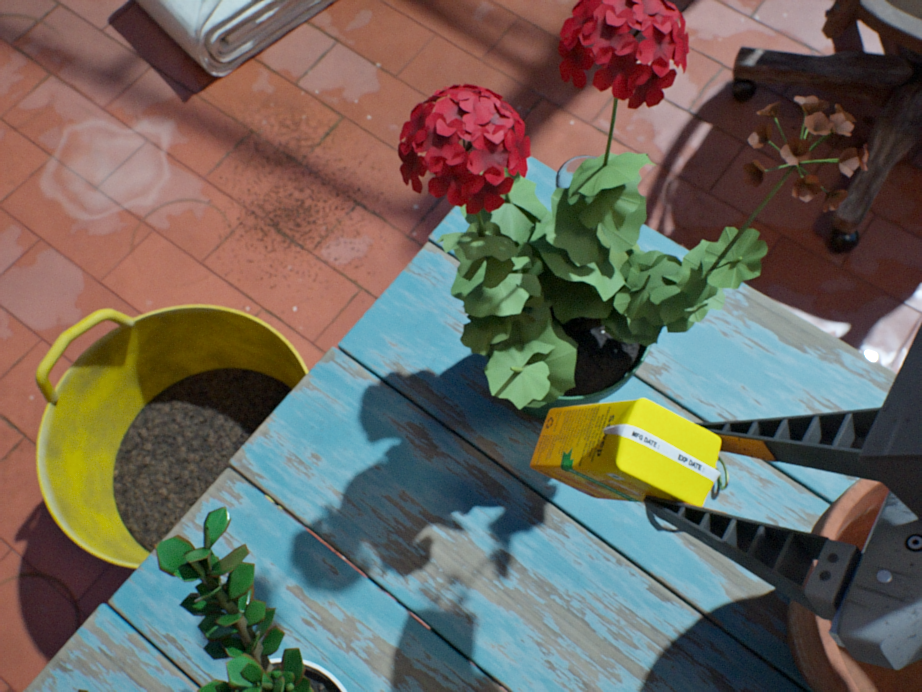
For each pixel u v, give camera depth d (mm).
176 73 1862
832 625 356
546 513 717
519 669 670
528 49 1877
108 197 1742
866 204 1575
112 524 1333
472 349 573
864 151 394
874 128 1634
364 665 673
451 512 718
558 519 715
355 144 1785
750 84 1760
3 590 1438
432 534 711
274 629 542
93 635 685
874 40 1868
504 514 717
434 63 1866
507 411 753
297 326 1621
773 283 1642
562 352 586
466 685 666
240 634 526
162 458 1411
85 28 1914
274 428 750
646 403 438
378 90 1839
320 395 762
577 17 406
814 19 1893
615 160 510
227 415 1435
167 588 698
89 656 679
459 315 791
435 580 697
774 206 1709
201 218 1718
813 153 1756
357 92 1837
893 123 1619
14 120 1817
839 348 772
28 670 1389
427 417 752
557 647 675
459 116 383
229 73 1861
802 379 761
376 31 1902
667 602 688
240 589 497
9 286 1663
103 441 1379
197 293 1652
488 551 705
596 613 685
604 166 509
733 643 675
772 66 1701
